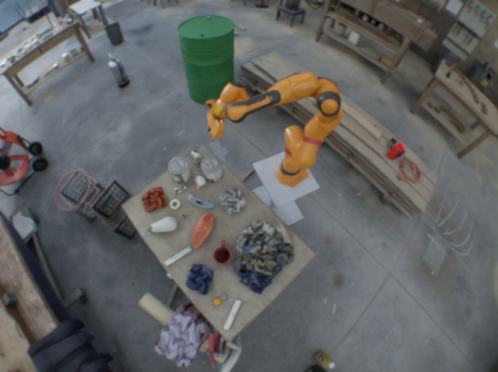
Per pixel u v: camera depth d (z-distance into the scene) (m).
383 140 2.001
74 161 2.150
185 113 2.461
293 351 1.445
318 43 3.340
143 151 2.219
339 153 2.164
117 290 1.605
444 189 2.130
